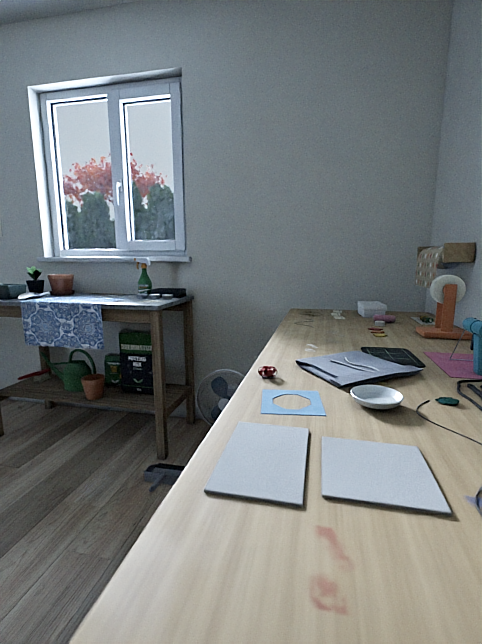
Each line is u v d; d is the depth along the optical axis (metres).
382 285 1.844
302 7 1.705
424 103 1.663
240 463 0.436
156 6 1.853
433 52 1.620
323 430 0.528
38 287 2.129
